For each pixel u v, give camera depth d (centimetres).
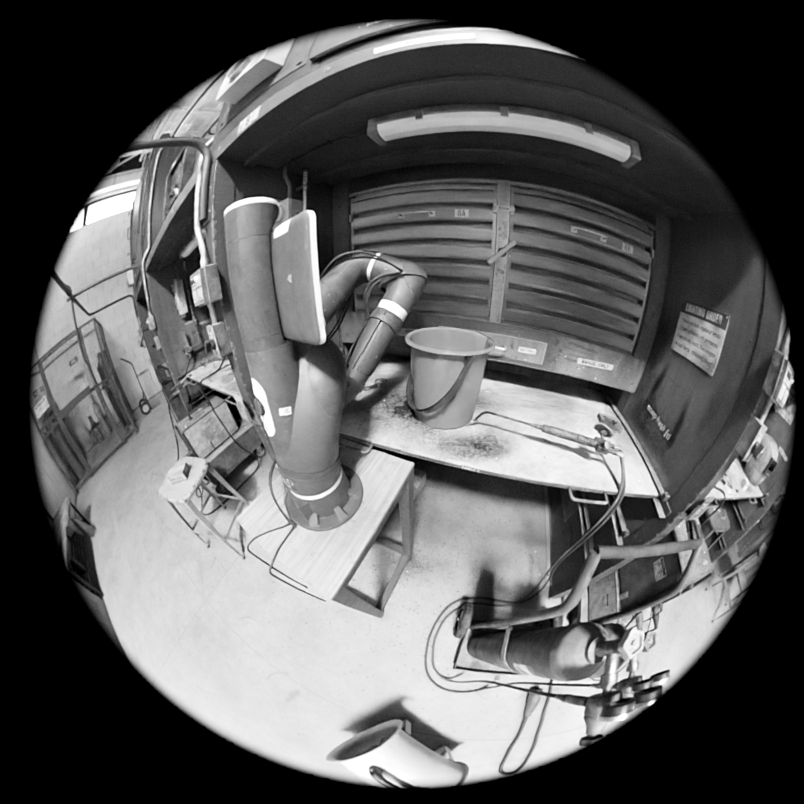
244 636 50.3
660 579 27.2
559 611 22.5
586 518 77.1
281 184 41.3
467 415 67.8
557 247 52.8
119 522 59.5
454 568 102.3
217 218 29.4
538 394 88.4
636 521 44.9
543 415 75.0
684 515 24.8
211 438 122.8
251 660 39.2
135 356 204.7
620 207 32.2
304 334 24.4
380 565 104.1
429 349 53.6
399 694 40.7
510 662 26.7
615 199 31.4
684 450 31.4
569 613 65.7
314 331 23.2
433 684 45.7
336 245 76.3
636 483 43.1
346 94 12.2
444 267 71.2
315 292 20.7
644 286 44.4
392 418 73.7
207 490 104.2
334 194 62.7
